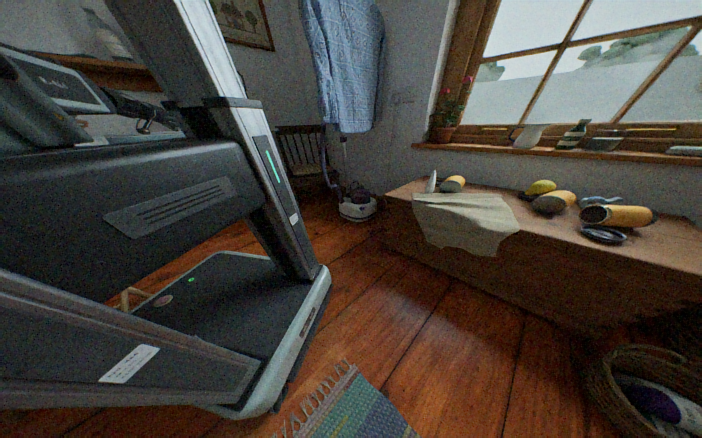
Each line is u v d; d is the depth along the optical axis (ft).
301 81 4.459
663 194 2.047
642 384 1.583
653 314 1.557
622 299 1.637
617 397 1.415
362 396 1.724
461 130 3.212
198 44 0.739
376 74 2.994
